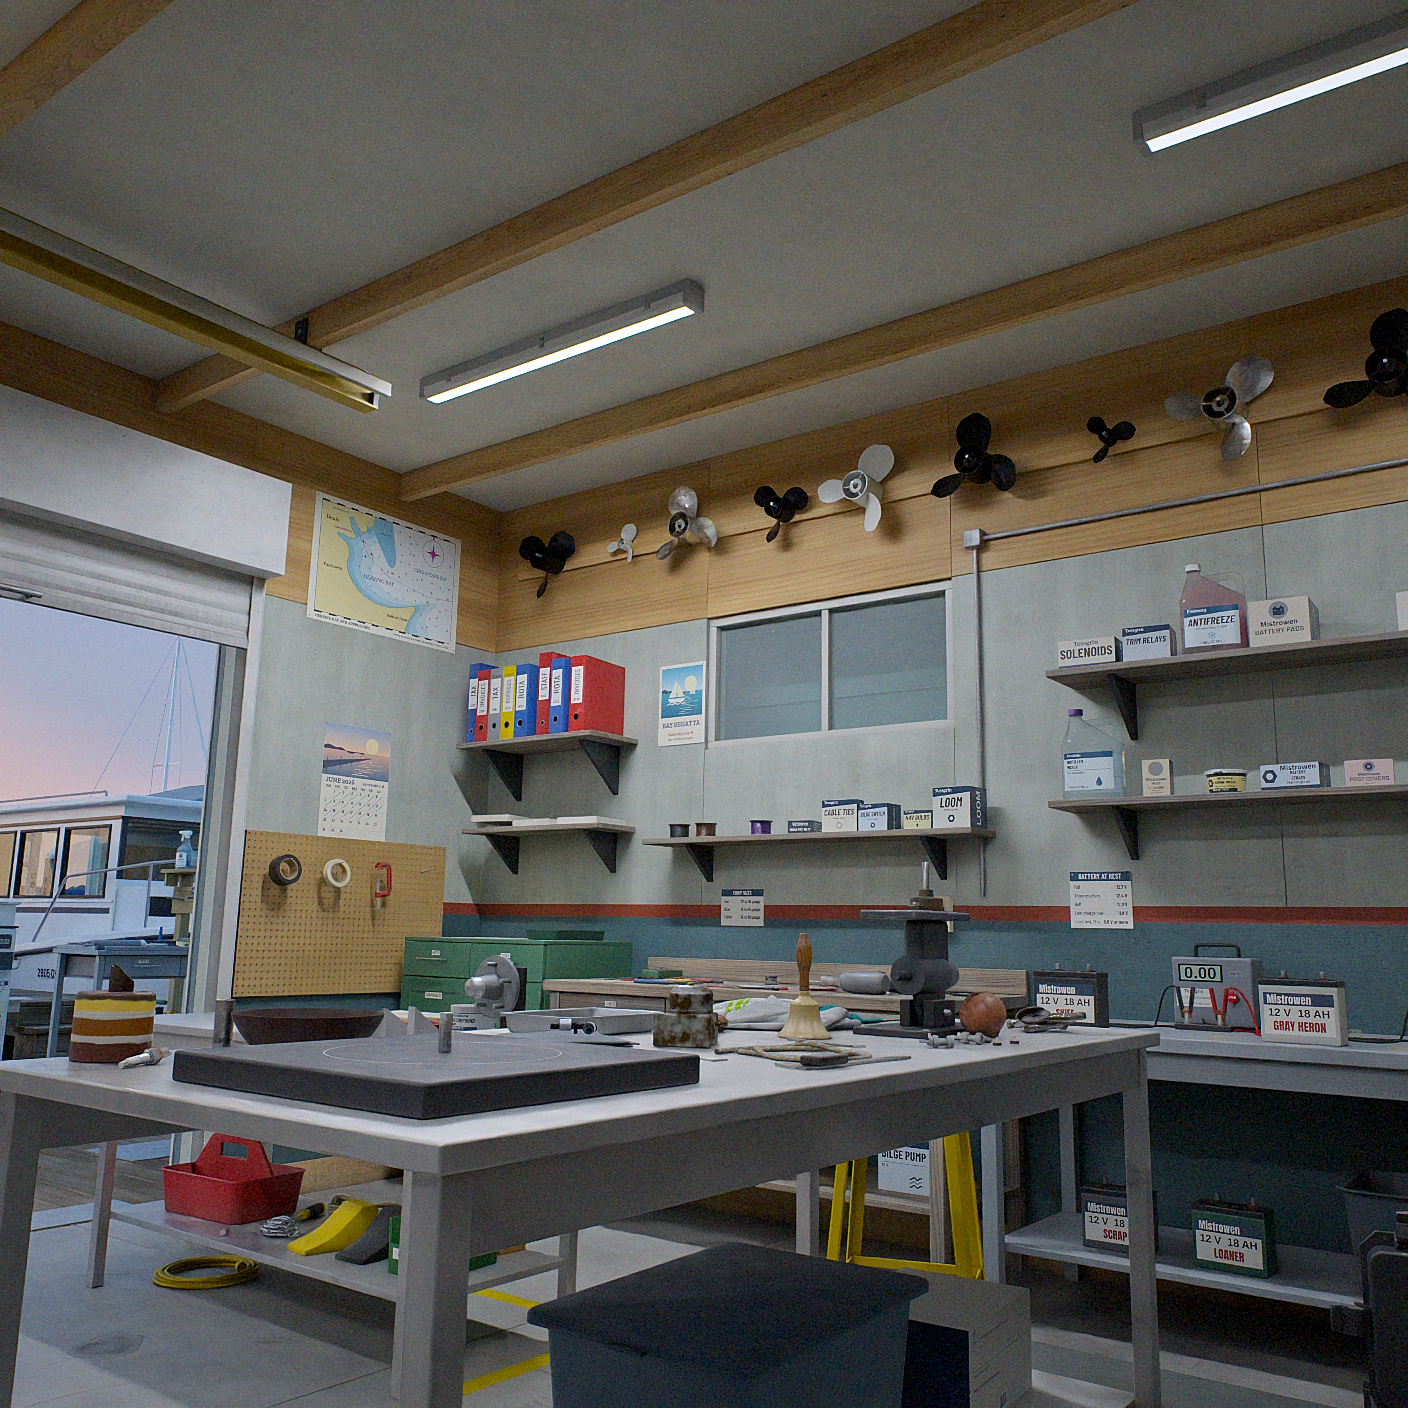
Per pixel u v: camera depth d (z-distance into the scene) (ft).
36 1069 4.336
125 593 14.427
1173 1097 12.381
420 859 17.749
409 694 17.955
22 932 35.504
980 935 13.865
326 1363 9.676
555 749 17.982
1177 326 13.395
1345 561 12.202
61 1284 11.627
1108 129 10.173
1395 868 11.530
